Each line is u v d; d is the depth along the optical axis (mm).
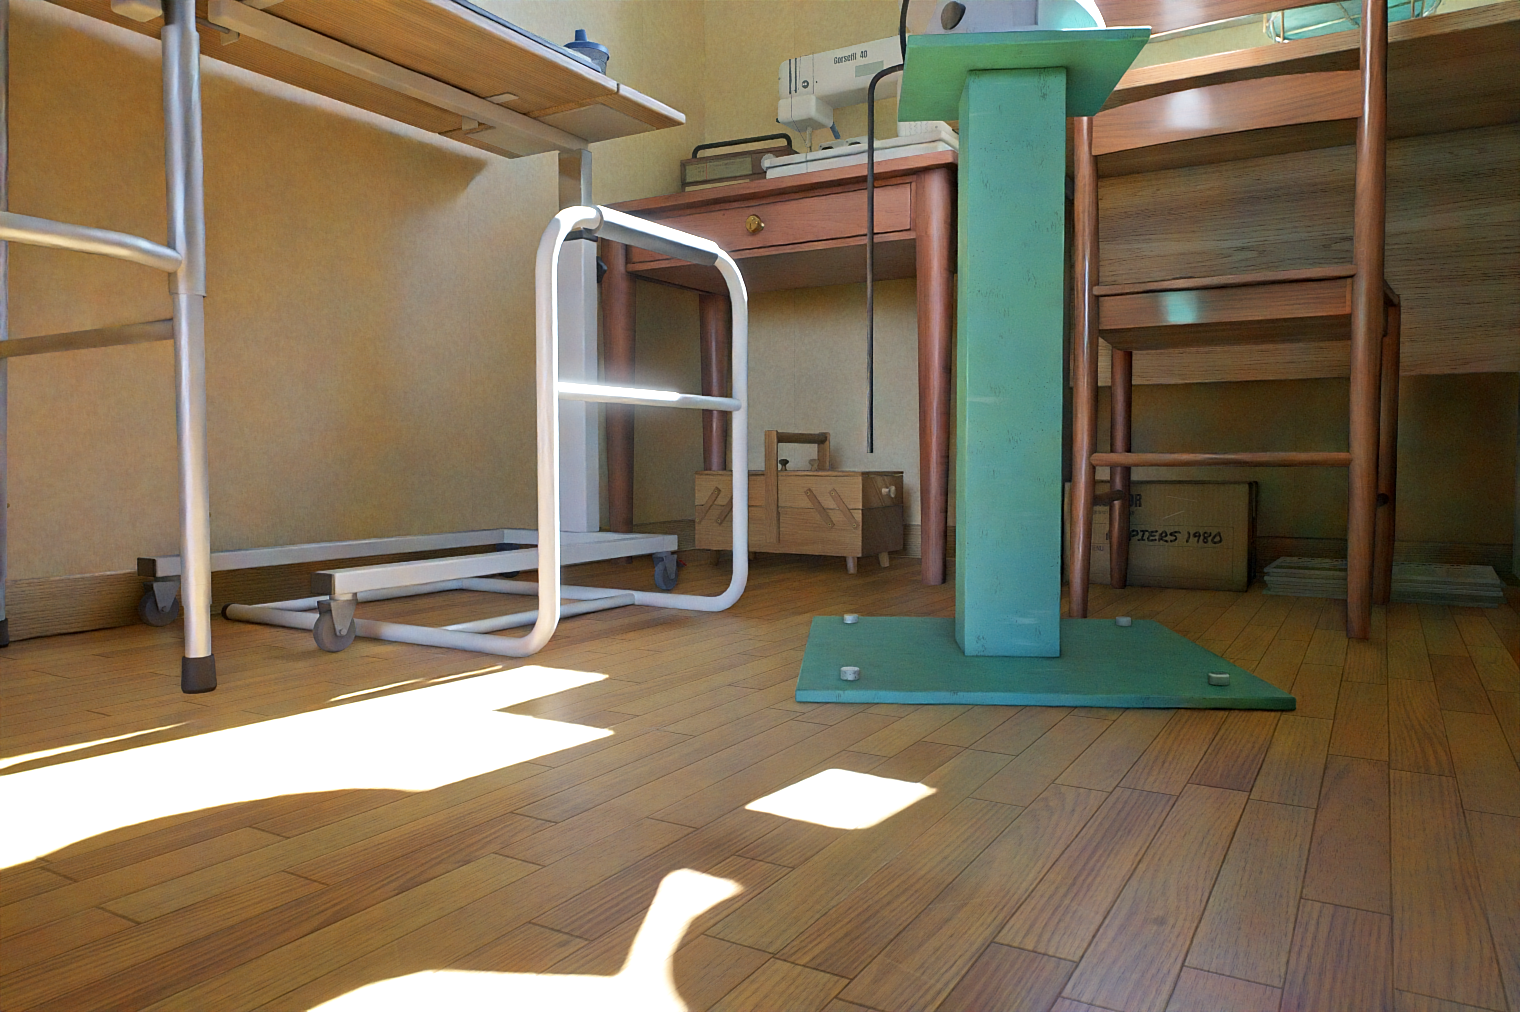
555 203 2108
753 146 2494
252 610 1419
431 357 1843
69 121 1330
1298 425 1930
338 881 554
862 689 953
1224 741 822
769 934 491
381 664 1136
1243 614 1481
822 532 2003
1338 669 1098
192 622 996
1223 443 1996
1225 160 1804
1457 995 434
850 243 1893
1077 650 1142
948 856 587
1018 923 502
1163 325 1407
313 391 1642
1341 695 979
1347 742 818
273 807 672
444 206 1861
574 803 678
